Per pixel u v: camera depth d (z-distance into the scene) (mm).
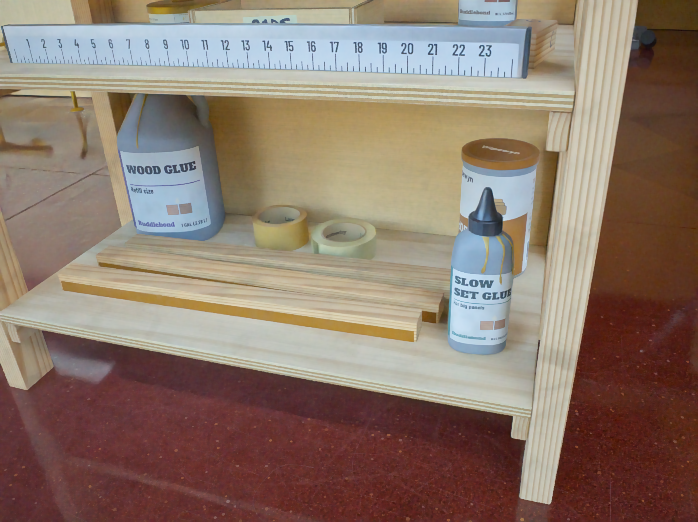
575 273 590
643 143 1925
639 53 3233
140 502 768
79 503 768
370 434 860
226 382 970
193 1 867
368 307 818
